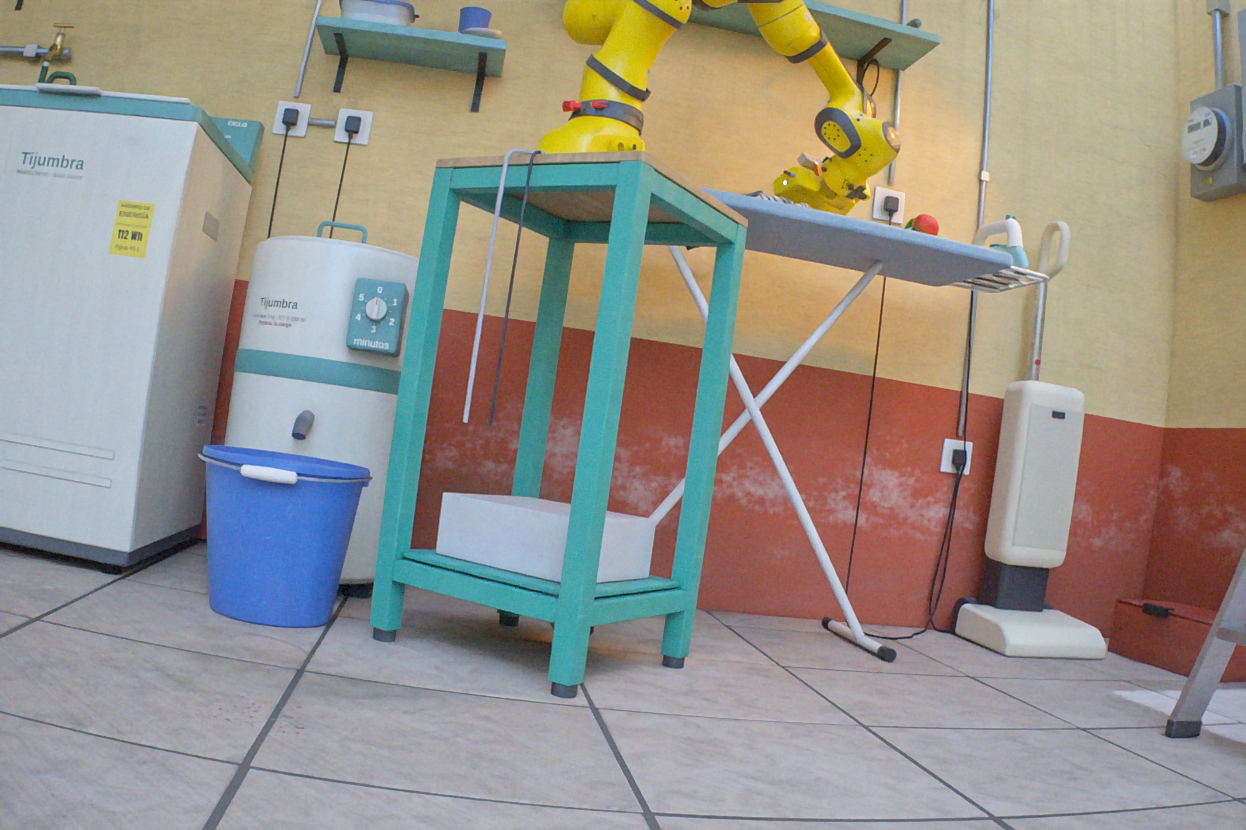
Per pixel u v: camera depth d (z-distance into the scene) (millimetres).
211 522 1545
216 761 902
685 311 2436
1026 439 2370
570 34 1745
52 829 653
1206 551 2404
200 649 1303
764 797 1070
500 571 1541
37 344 1609
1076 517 2616
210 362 2075
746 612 2451
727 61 2464
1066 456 2384
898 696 1677
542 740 1186
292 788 882
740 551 2450
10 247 1600
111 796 750
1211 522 2403
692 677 1656
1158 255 2682
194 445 2028
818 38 1986
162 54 2223
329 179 2296
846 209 2219
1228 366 2416
